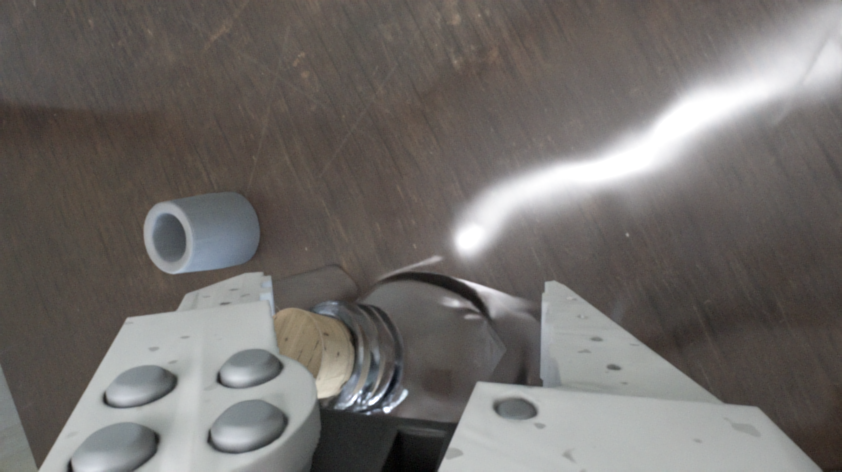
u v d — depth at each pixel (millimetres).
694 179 226
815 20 202
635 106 233
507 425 51
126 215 393
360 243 305
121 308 409
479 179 269
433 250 285
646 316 241
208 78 342
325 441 56
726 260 224
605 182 242
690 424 51
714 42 217
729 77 216
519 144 257
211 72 340
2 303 483
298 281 280
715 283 227
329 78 301
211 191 353
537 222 258
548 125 250
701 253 228
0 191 463
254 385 53
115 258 405
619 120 236
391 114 286
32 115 429
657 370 74
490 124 263
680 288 233
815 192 208
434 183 280
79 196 415
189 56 347
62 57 404
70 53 399
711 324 230
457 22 264
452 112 271
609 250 245
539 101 251
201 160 353
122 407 51
